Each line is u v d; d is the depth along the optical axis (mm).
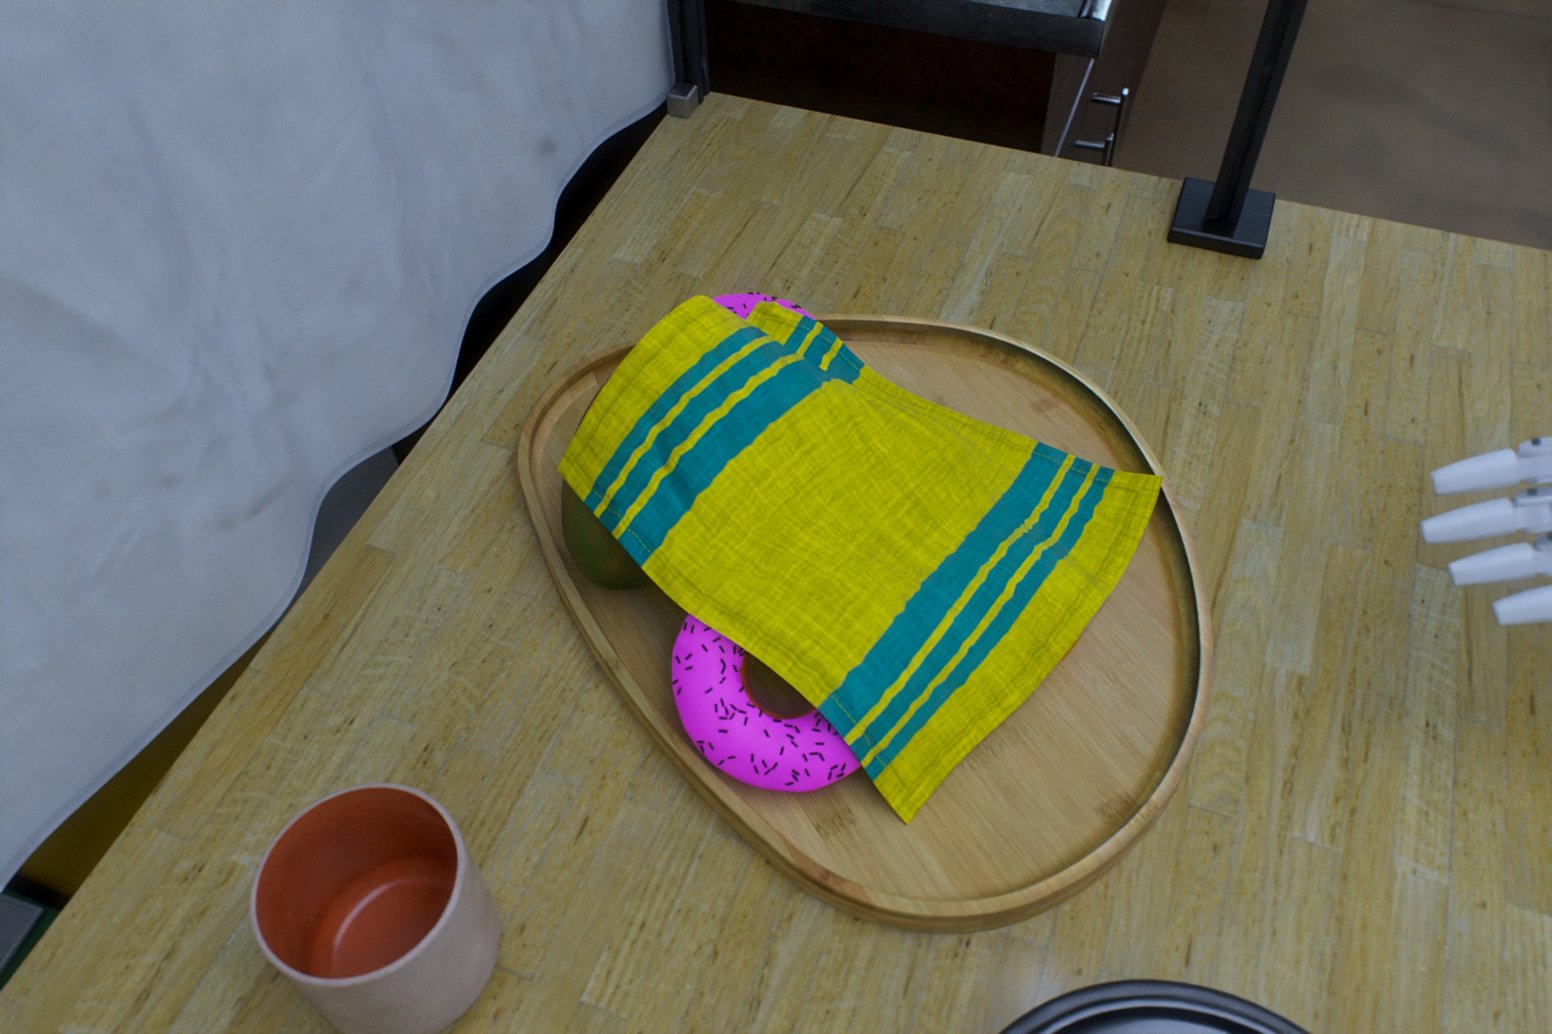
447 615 640
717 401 568
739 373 575
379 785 491
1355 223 818
